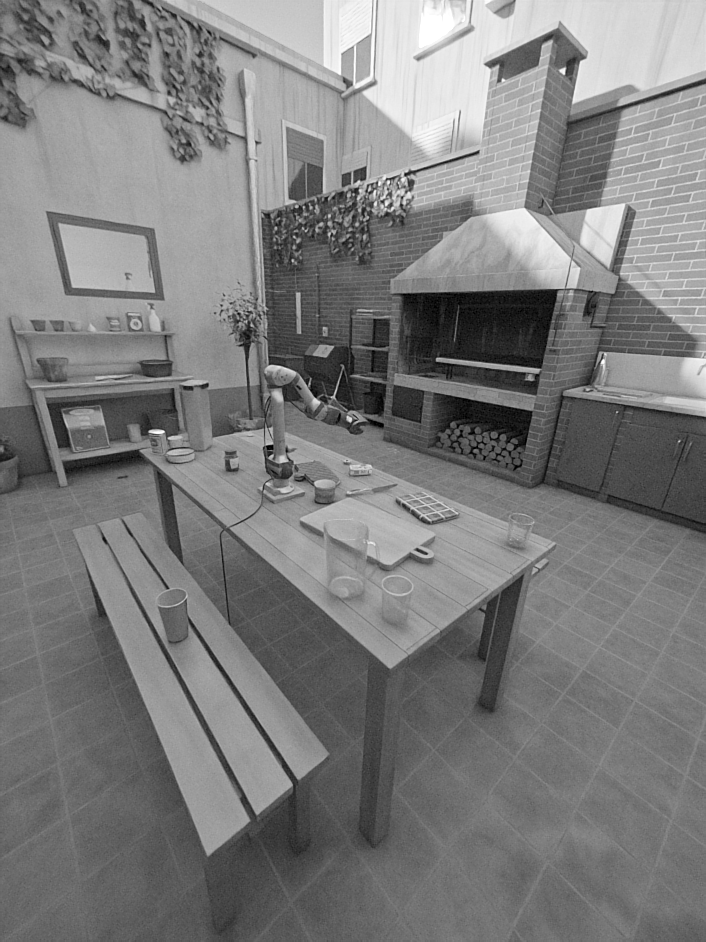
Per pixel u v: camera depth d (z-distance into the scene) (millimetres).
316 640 1889
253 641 1872
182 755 953
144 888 1079
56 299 3374
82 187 3278
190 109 3561
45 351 3427
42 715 1516
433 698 1622
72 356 3556
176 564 1658
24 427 3487
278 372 1409
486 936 1016
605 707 1614
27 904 1050
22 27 2811
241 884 1089
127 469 3819
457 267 3766
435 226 4672
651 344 3421
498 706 1591
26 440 3522
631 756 1439
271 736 1000
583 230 3534
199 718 1346
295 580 1097
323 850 1160
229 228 4087
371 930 1018
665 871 1149
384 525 1357
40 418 3497
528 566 1211
